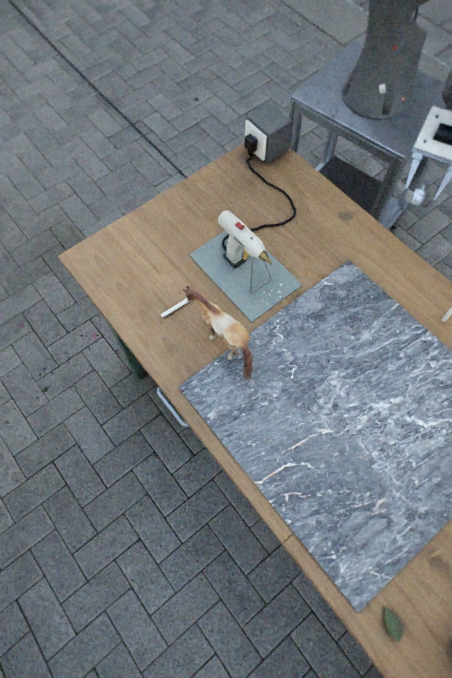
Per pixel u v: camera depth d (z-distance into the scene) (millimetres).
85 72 2787
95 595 1637
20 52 2865
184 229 1295
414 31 1423
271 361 1120
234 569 1661
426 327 1154
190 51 2853
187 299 1072
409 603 909
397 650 879
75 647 1576
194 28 2939
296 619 1595
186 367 1122
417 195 978
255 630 1584
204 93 2691
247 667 1543
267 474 1010
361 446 1031
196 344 1147
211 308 1035
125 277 1233
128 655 1563
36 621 1609
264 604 1615
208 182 1364
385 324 1155
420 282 1208
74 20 2985
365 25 2907
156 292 1212
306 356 1123
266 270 1230
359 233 1276
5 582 1659
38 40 2911
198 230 1292
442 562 937
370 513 974
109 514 1745
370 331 1148
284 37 2883
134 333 1163
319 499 987
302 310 1176
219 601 1625
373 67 1492
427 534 955
